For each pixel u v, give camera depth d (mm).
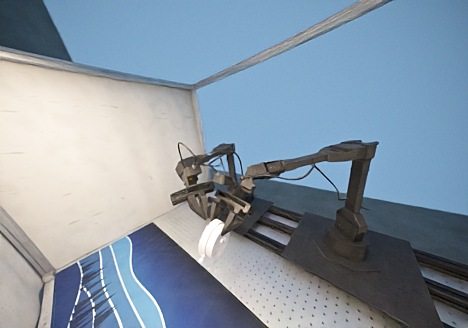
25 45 3536
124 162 840
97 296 577
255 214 876
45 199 659
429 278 529
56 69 625
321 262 555
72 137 680
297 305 477
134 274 641
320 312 457
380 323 430
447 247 1561
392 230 1803
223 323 453
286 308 472
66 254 738
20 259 606
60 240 714
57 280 667
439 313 447
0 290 464
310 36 558
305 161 436
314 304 476
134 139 862
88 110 705
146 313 502
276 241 674
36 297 590
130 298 552
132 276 633
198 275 601
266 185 3370
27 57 561
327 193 2752
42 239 673
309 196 2712
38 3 3595
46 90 614
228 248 713
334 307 466
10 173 589
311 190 2923
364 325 427
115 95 769
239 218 414
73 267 720
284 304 488
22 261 611
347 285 478
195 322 463
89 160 731
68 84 652
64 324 511
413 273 502
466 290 496
